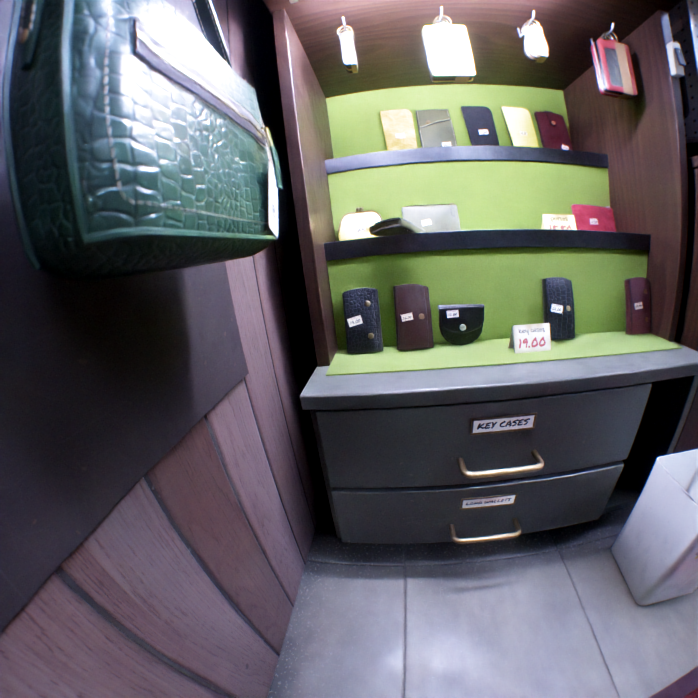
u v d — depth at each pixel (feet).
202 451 0.884
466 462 1.286
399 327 1.588
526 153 1.530
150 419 0.663
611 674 0.630
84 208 0.234
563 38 0.985
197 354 0.892
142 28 0.208
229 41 0.973
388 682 0.931
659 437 1.235
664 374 0.955
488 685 0.810
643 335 1.316
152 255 0.349
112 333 0.562
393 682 0.928
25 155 0.198
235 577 0.924
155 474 0.663
